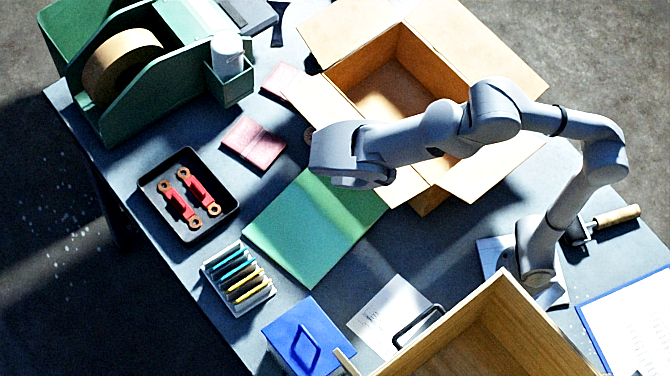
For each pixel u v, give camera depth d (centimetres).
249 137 189.8
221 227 182.1
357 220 183.1
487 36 185.4
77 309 254.0
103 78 176.5
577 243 181.4
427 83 196.6
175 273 177.4
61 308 253.8
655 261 183.2
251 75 186.4
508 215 186.3
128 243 258.8
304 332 160.0
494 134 126.5
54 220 265.6
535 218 170.0
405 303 177.0
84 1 244.2
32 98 283.5
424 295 177.9
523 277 168.9
